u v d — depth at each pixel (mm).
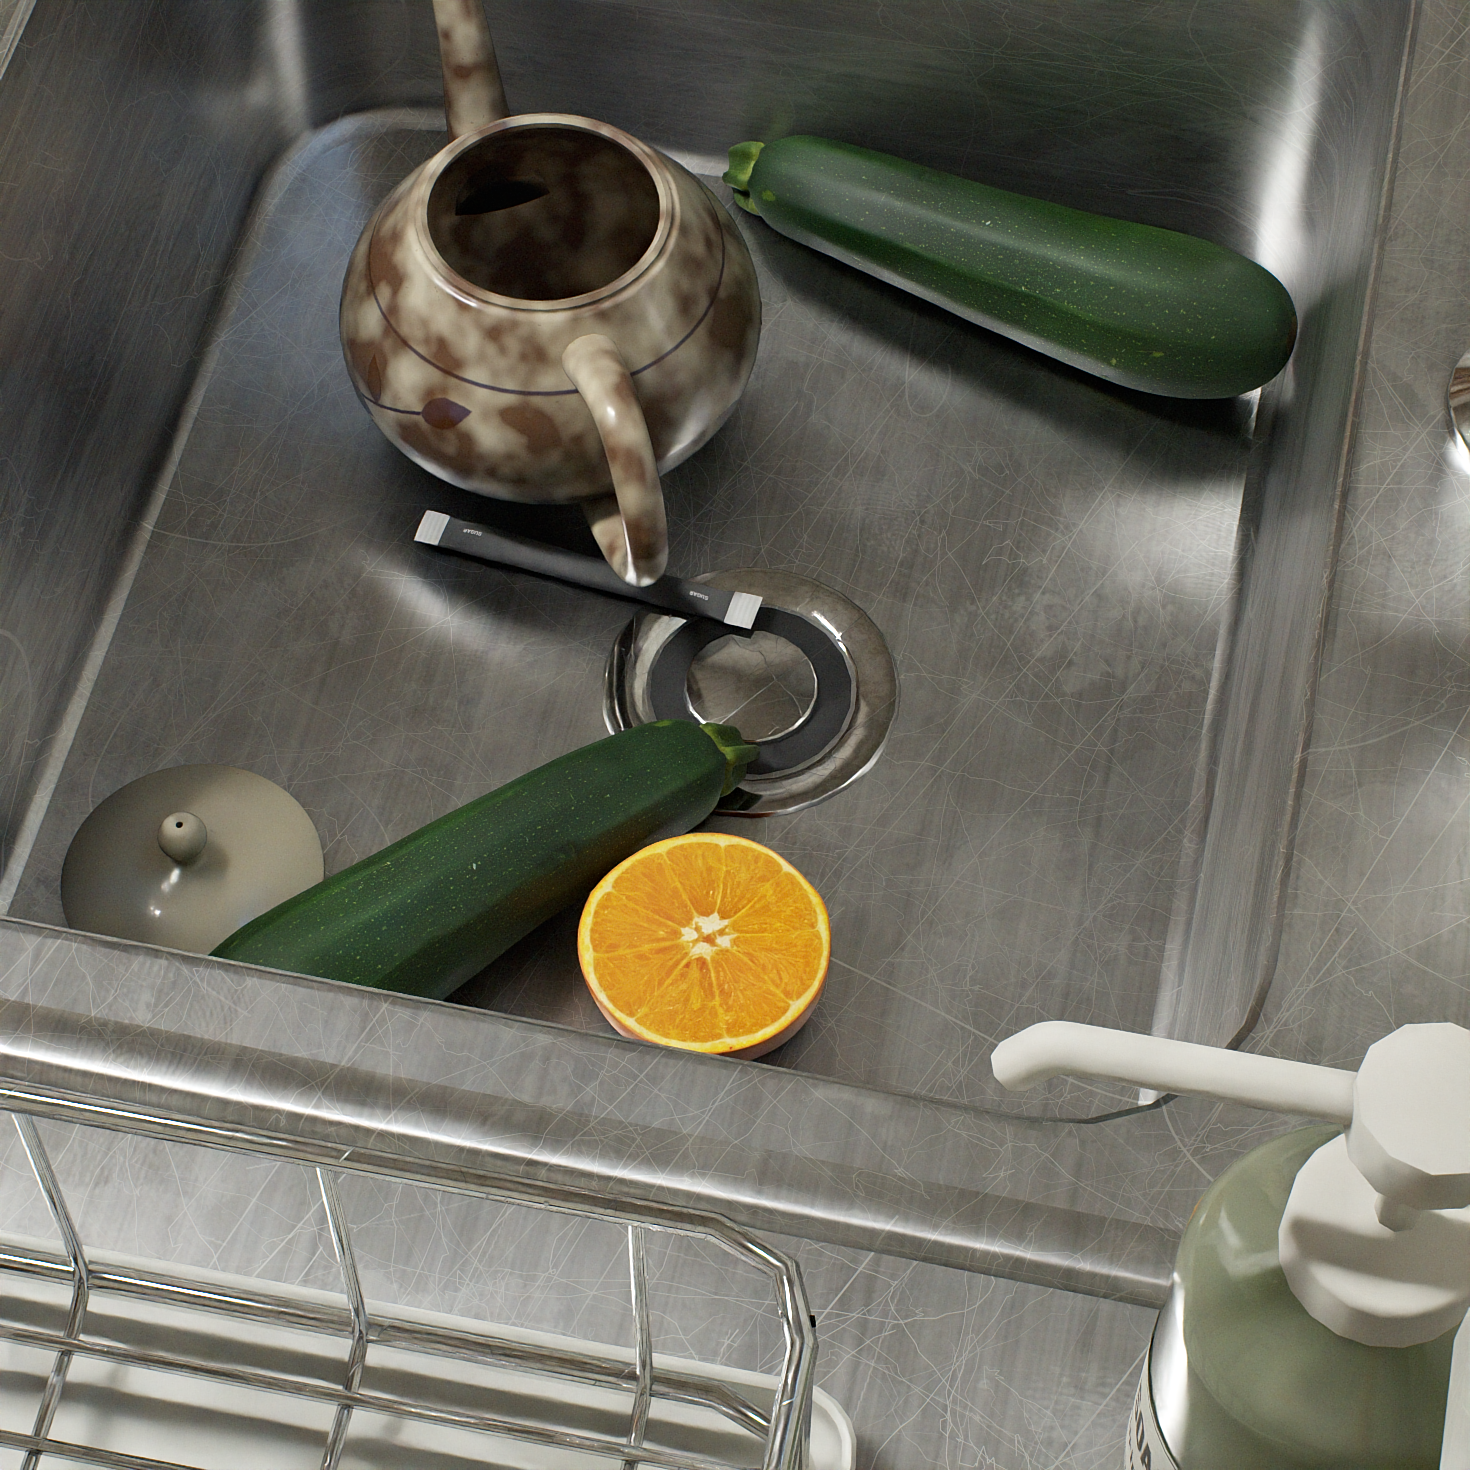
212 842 997
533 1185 634
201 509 1085
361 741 1039
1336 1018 771
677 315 1028
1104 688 1049
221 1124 641
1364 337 880
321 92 1158
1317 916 786
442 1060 766
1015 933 1003
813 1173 750
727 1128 757
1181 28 1073
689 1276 740
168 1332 729
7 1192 751
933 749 1037
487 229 1116
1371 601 833
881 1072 979
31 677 1015
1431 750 810
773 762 1034
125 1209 749
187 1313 732
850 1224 743
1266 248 1121
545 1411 720
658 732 998
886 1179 750
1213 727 1040
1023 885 1012
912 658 1055
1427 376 870
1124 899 1009
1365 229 930
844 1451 705
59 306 994
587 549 1077
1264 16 1060
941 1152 754
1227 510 1085
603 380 994
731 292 1047
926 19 1093
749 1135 756
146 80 1036
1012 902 1009
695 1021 951
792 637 1059
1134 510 1085
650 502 991
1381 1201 577
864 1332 734
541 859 968
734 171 1146
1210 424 1104
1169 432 1102
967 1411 724
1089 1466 718
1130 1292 736
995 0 1080
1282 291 1077
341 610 1065
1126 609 1065
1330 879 791
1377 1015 772
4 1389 722
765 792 1027
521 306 1011
